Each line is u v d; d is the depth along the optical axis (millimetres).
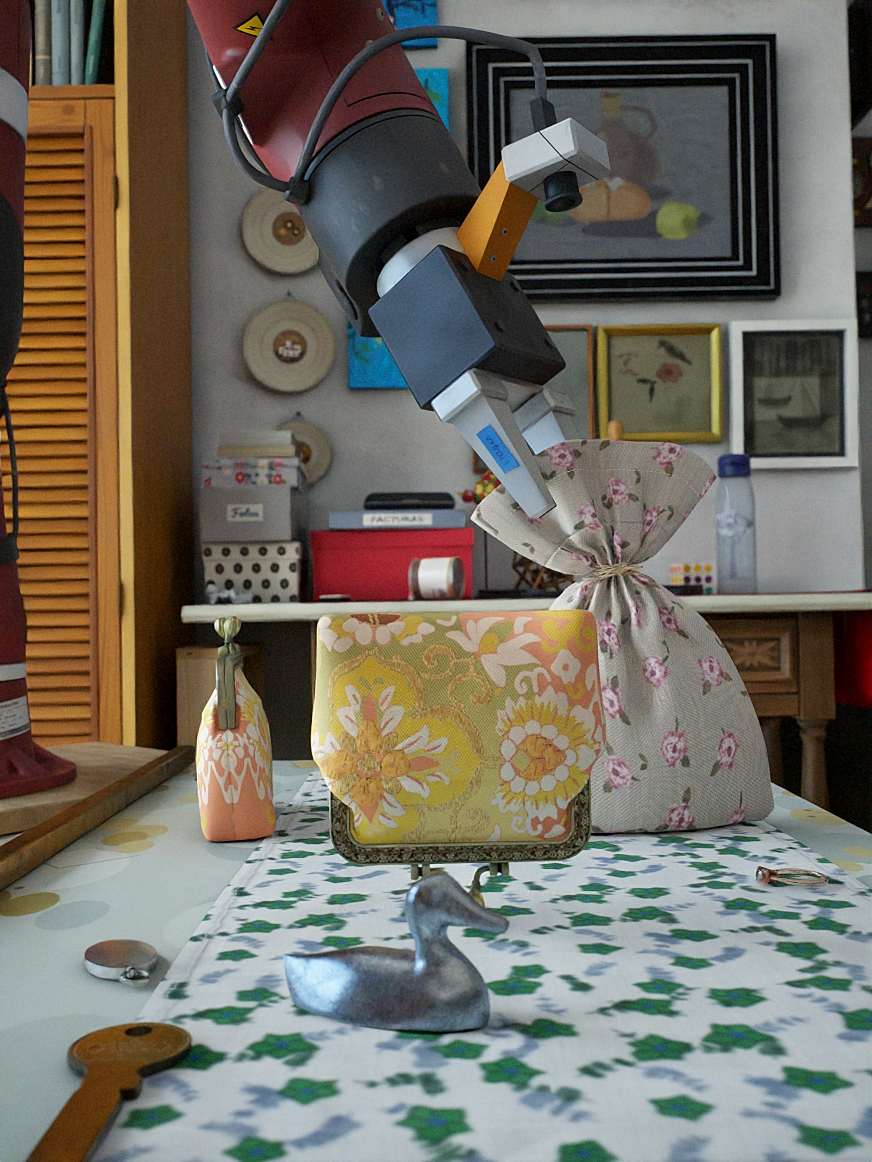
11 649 857
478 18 2100
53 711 1634
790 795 596
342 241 522
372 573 1880
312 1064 255
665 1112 227
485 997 274
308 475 2069
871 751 2610
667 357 2072
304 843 495
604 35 2101
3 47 673
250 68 493
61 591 1634
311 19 497
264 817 504
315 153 524
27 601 1639
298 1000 290
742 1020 276
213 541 1830
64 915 387
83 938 360
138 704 1648
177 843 504
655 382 2073
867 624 1791
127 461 1637
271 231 2081
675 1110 228
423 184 508
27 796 808
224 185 2090
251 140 540
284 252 2081
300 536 1936
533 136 489
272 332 2076
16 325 698
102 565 1633
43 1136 216
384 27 536
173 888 422
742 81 2066
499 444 479
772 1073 245
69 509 1641
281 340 2076
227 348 2083
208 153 2092
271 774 550
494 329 488
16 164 686
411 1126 224
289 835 513
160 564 1800
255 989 306
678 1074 246
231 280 2086
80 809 527
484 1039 268
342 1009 280
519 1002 292
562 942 343
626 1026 274
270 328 2076
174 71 1970
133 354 1657
